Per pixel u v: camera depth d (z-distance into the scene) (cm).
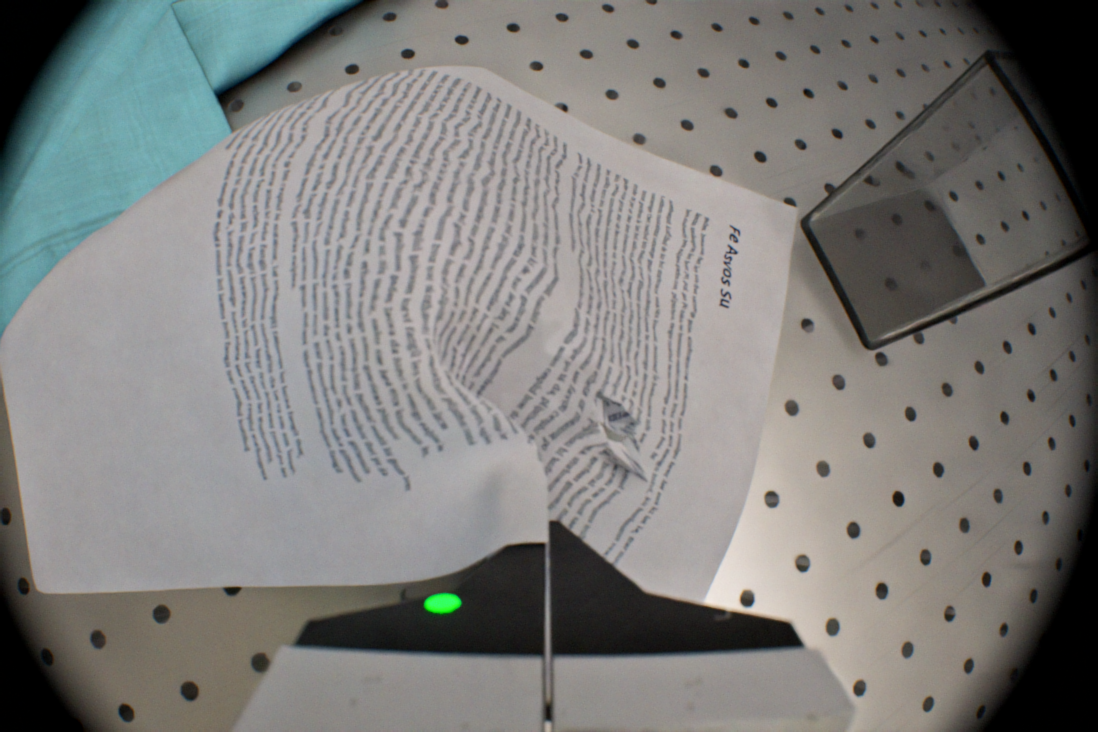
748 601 16.8
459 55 21.0
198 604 14.5
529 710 5.8
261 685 6.0
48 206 14.9
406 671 6.3
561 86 21.1
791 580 16.8
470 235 12.1
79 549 14.1
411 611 7.9
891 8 26.3
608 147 20.0
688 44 22.8
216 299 13.4
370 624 7.5
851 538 17.6
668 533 15.4
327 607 15.0
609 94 21.7
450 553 12.6
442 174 13.1
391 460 12.6
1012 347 20.7
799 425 18.3
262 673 14.2
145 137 17.0
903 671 16.4
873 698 16.0
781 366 18.9
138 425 14.3
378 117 14.3
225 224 13.3
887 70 24.4
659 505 15.1
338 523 13.6
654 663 6.4
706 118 21.6
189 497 14.4
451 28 21.4
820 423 18.5
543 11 22.3
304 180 12.9
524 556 10.3
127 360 14.0
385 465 12.7
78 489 14.3
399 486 13.0
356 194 12.3
